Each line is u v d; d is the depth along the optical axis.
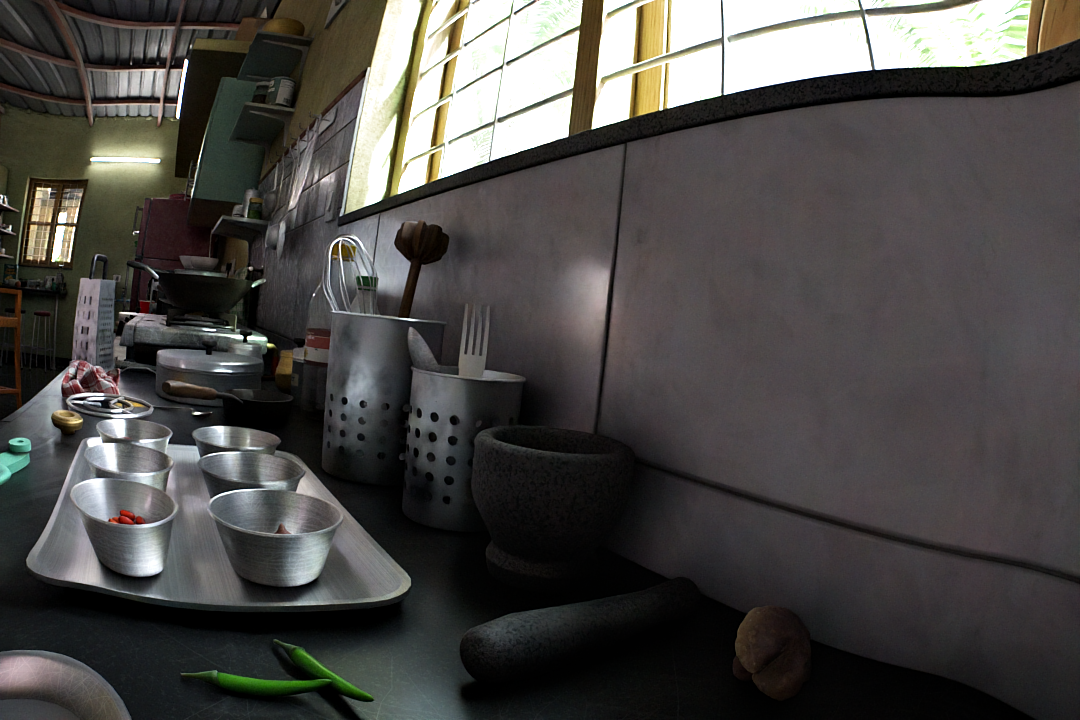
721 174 0.415
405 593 0.328
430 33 1.215
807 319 0.353
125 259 5.841
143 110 5.488
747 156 0.395
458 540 0.476
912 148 0.288
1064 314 0.199
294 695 0.221
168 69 4.542
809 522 0.339
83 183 5.316
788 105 0.363
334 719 0.210
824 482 0.334
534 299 0.599
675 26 0.702
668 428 0.444
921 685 0.226
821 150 0.345
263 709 0.199
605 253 0.516
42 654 0.153
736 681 0.278
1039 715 0.189
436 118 1.251
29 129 4.605
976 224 0.253
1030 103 0.208
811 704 0.241
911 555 0.275
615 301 0.502
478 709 0.243
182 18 3.881
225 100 2.355
